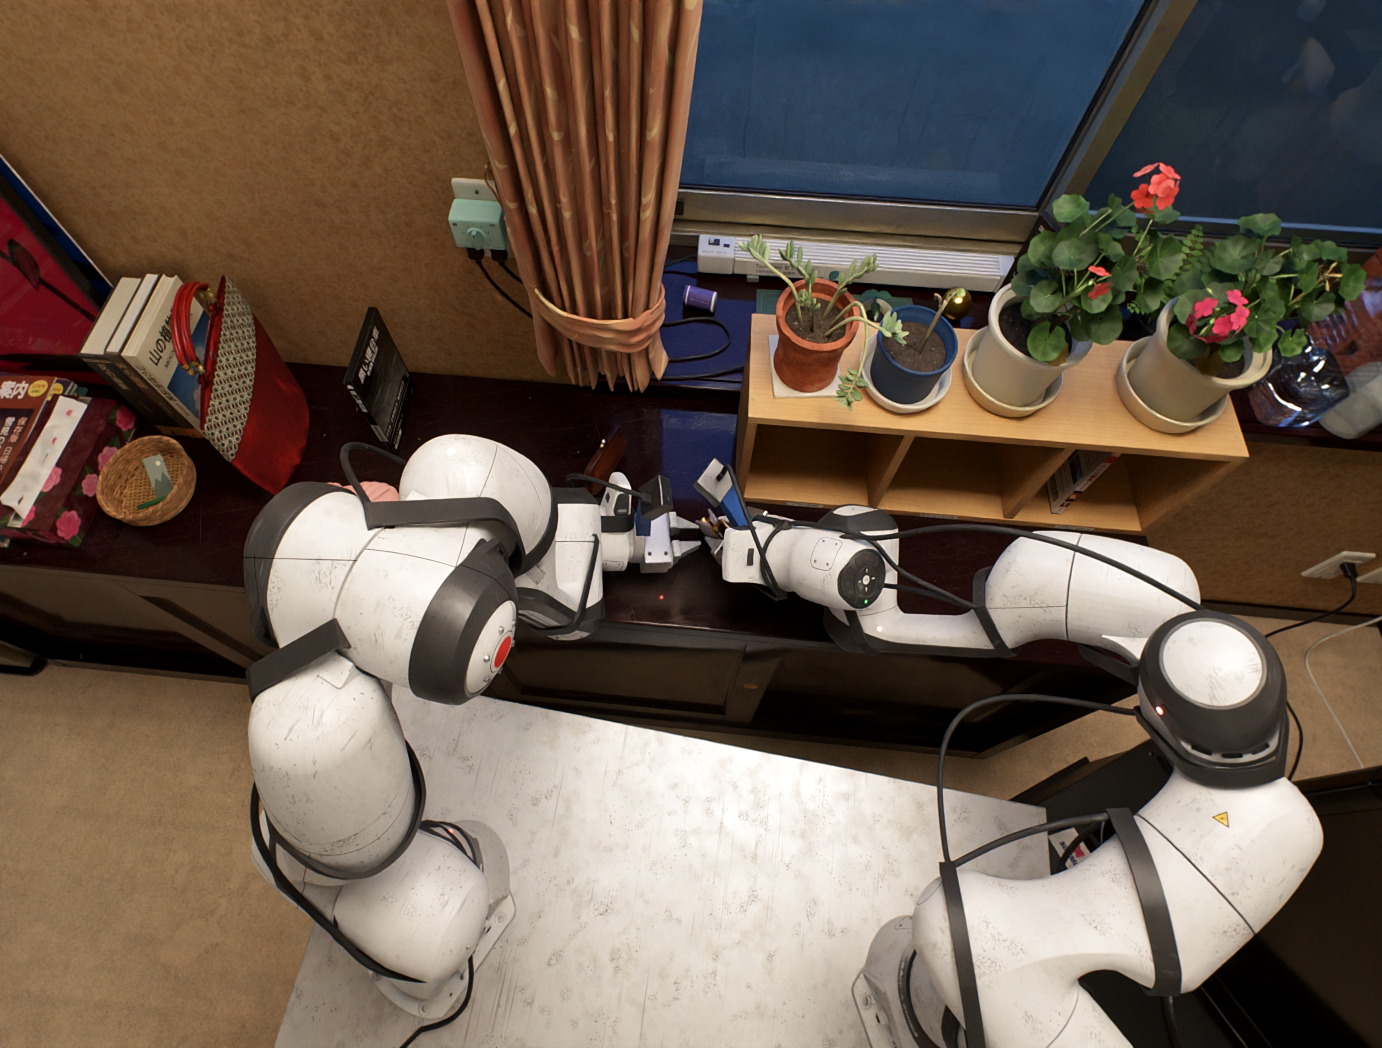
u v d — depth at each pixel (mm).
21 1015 1459
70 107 879
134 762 1675
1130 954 581
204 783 1654
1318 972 890
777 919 966
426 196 943
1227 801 589
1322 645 1788
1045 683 1241
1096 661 753
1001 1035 604
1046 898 630
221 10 759
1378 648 1784
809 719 1639
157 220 1026
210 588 1114
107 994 1474
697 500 1154
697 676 1351
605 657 1300
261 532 504
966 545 1118
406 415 1222
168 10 765
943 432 939
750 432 982
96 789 1649
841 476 1156
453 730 1076
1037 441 936
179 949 1509
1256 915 567
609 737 1071
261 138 891
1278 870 564
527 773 1049
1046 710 1326
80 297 1080
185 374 1120
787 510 1146
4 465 1138
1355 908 798
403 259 1045
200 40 790
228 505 1153
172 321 951
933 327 882
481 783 1043
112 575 1105
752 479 1154
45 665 1771
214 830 1610
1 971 1492
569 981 936
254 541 504
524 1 573
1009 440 940
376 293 1114
